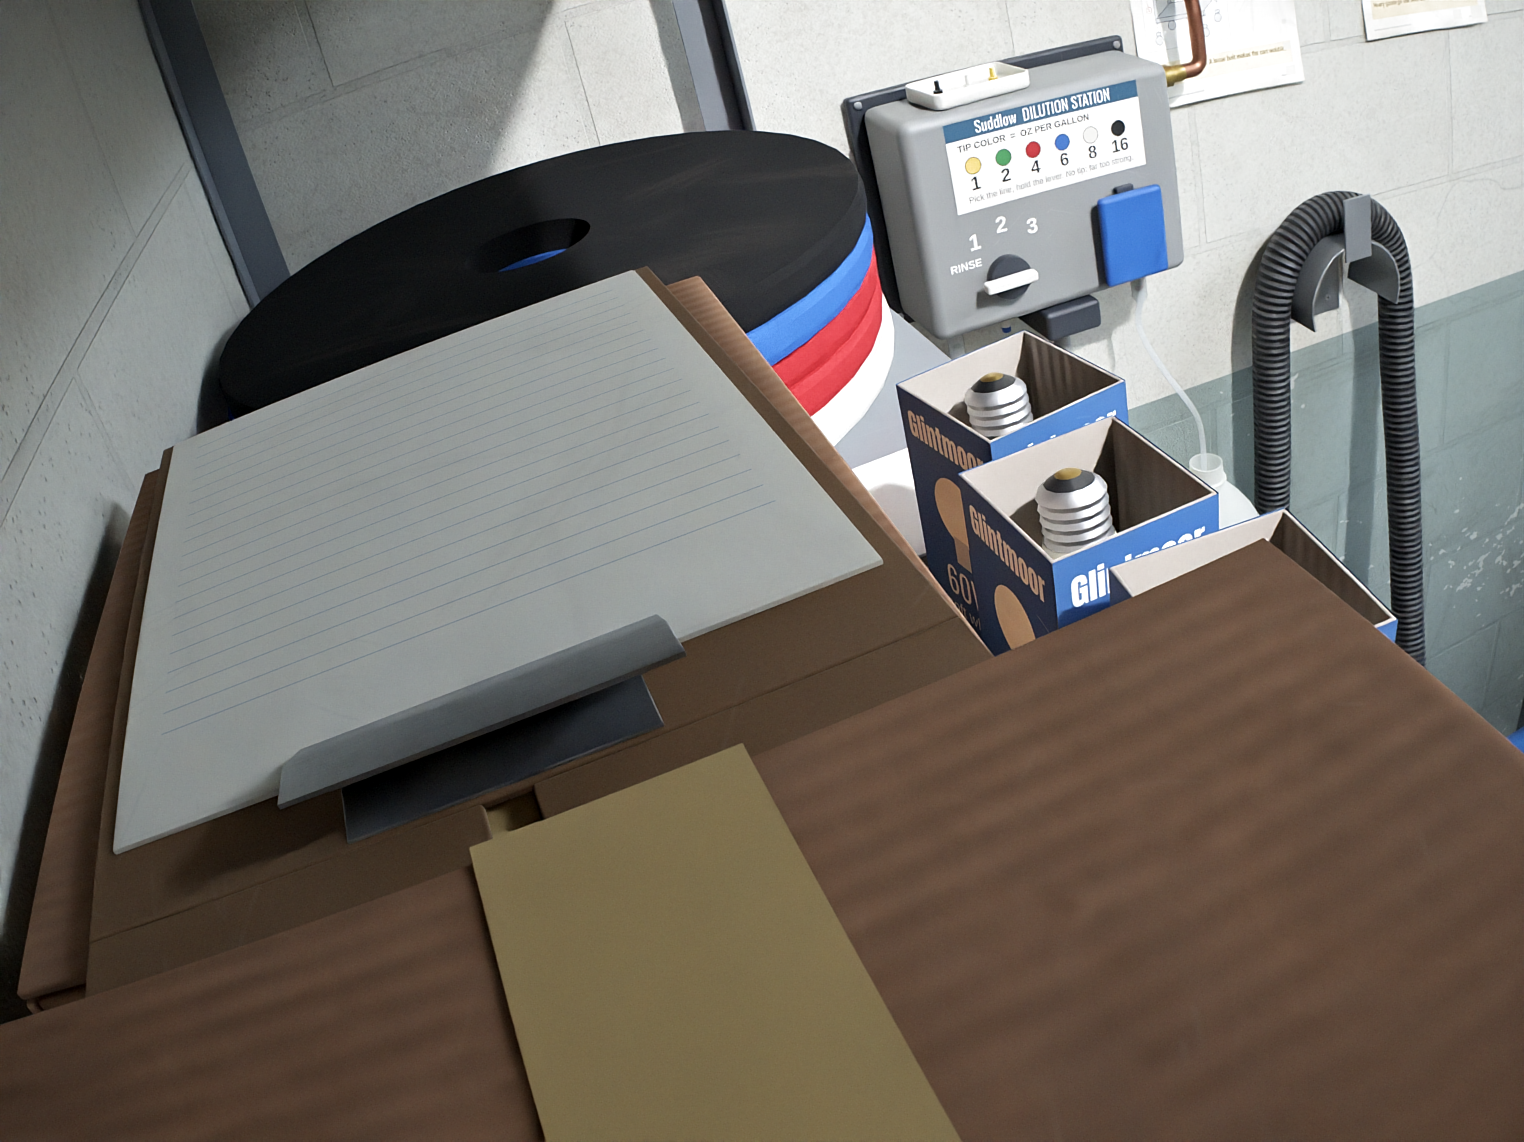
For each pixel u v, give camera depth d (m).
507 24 0.980
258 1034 0.174
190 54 0.881
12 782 0.338
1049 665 0.205
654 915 0.179
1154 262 1.131
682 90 1.053
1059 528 0.432
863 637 0.302
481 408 0.454
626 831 0.195
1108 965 0.155
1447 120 1.291
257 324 0.793
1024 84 1.042
